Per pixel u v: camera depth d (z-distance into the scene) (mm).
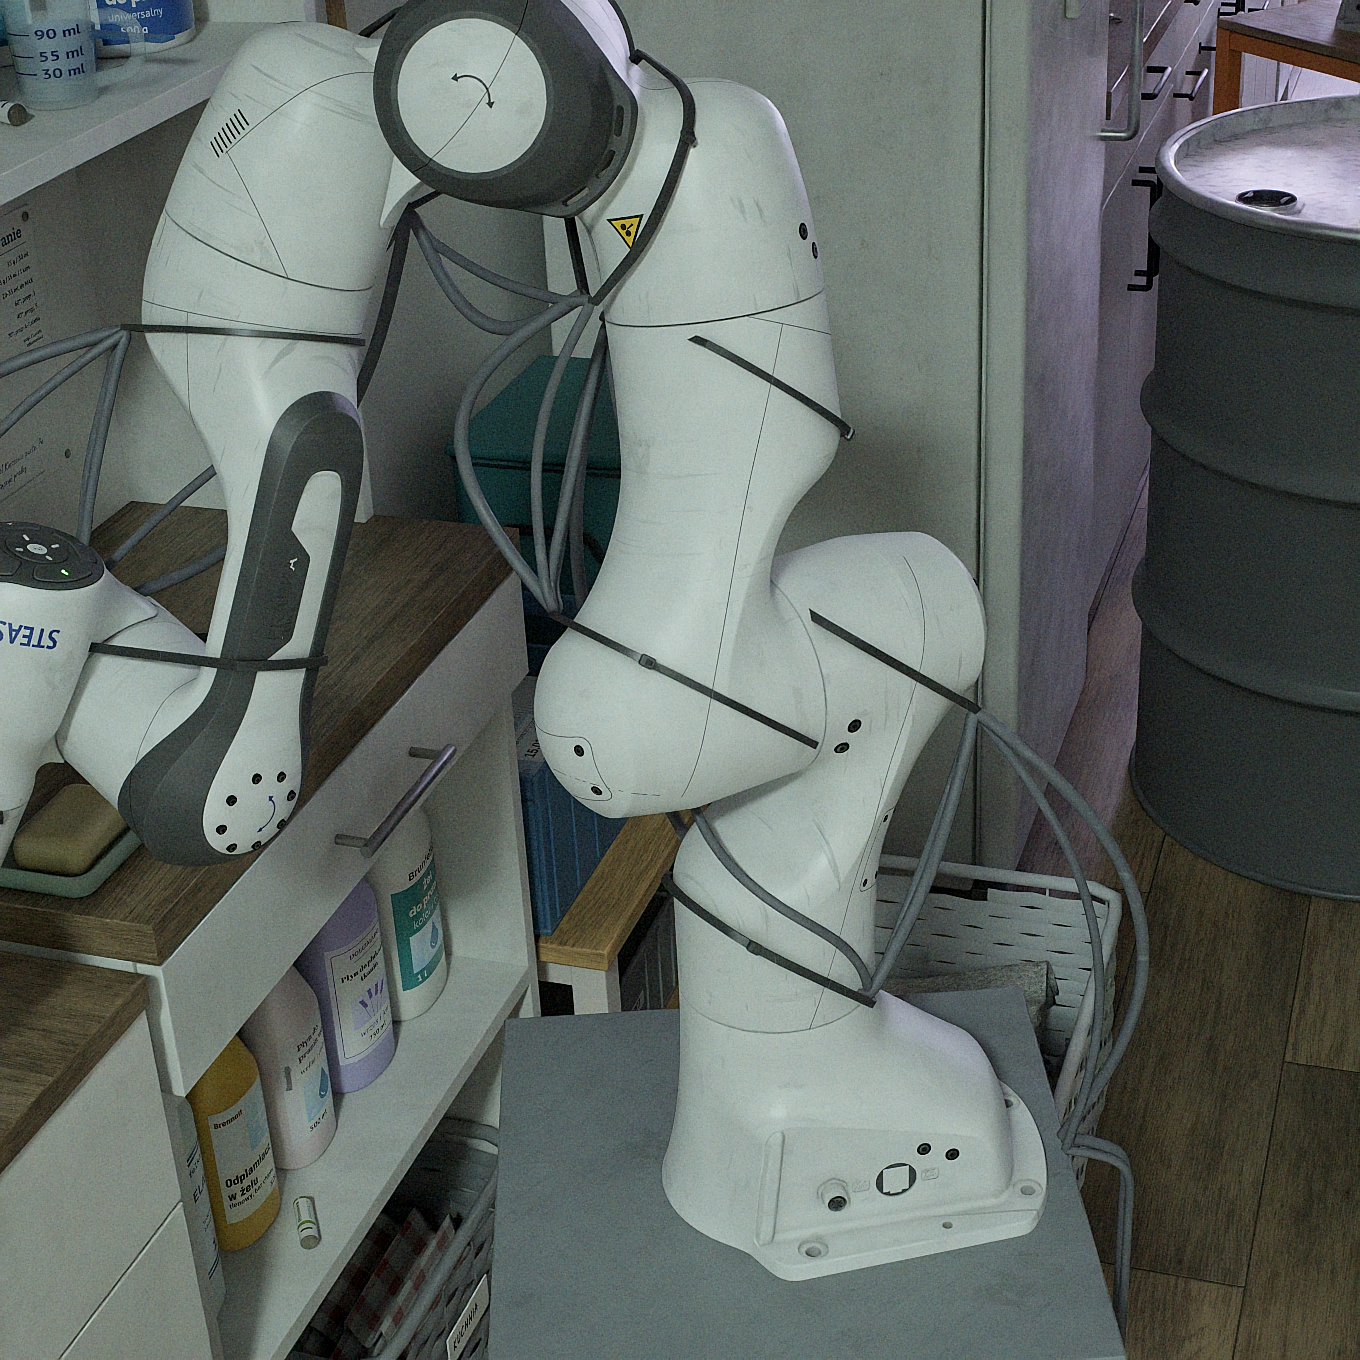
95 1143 1372
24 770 1189
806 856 1227
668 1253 1313
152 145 1829
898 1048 1302
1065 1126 1362
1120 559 3848
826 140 2550
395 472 2518
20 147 1452
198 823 1175
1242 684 2862
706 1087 1296
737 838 1246
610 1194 1361
